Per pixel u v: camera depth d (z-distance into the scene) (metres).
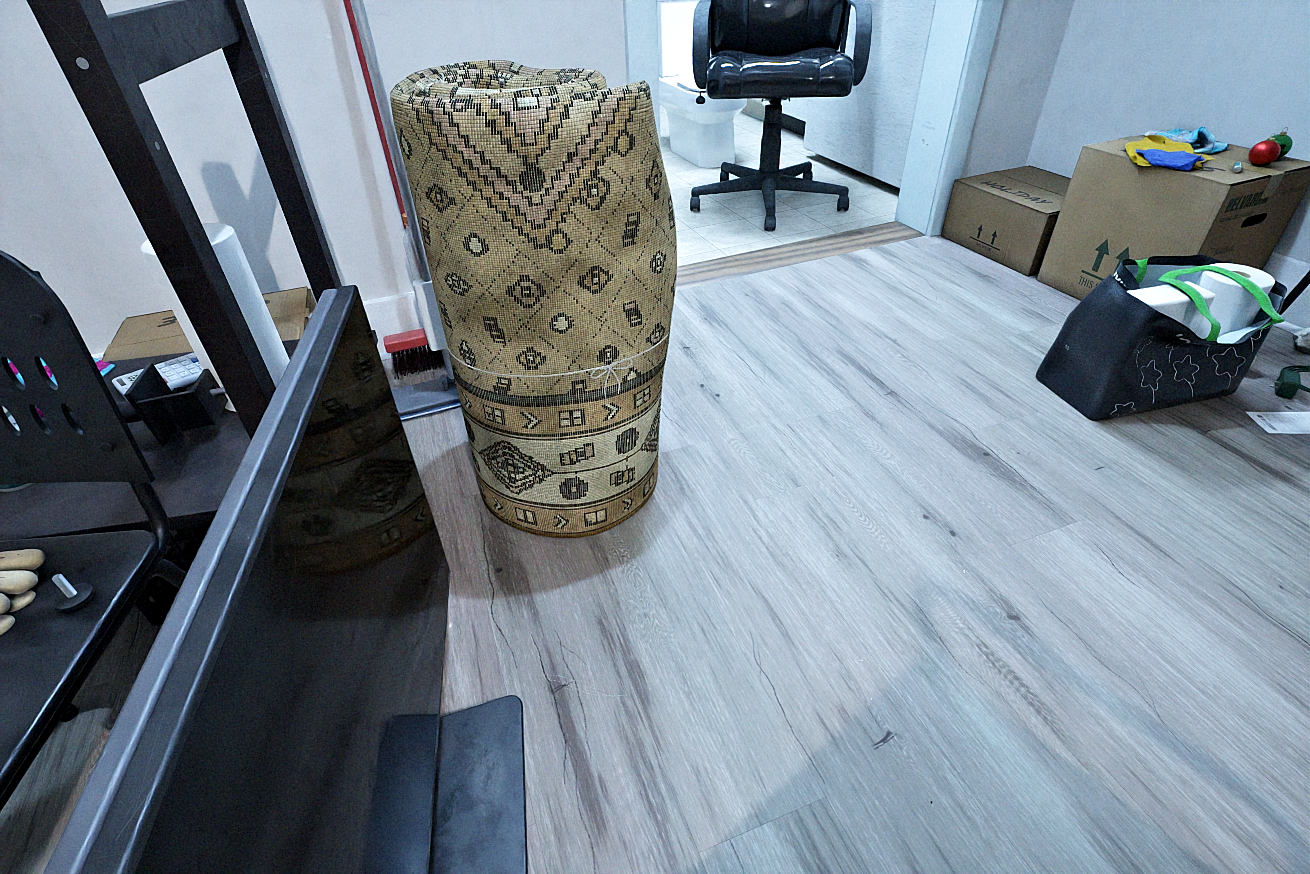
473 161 0.874
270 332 1.101
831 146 3.012
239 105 1.440
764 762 0.930
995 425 1.512
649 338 1.111
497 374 1.079
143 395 1.031
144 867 0.318
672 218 1.070
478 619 1.142
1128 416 1.519
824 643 1.078
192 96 1.401
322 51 1.443
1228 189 1.552
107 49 0.631
